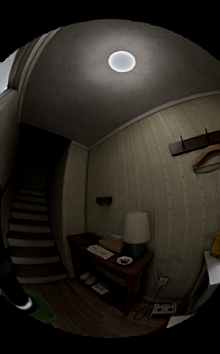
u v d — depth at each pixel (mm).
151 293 328
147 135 799
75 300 296
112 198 962
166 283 315
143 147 813
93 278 633
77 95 604
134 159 863
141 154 817
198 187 433
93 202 1176
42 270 541
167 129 654
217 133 303
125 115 898
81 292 456
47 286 366
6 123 360
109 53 214
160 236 543
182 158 546
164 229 540
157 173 680
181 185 528
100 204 1020
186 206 472
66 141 1568
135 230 493
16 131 691
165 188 613
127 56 207
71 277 704
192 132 485
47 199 1917
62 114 798
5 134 431
